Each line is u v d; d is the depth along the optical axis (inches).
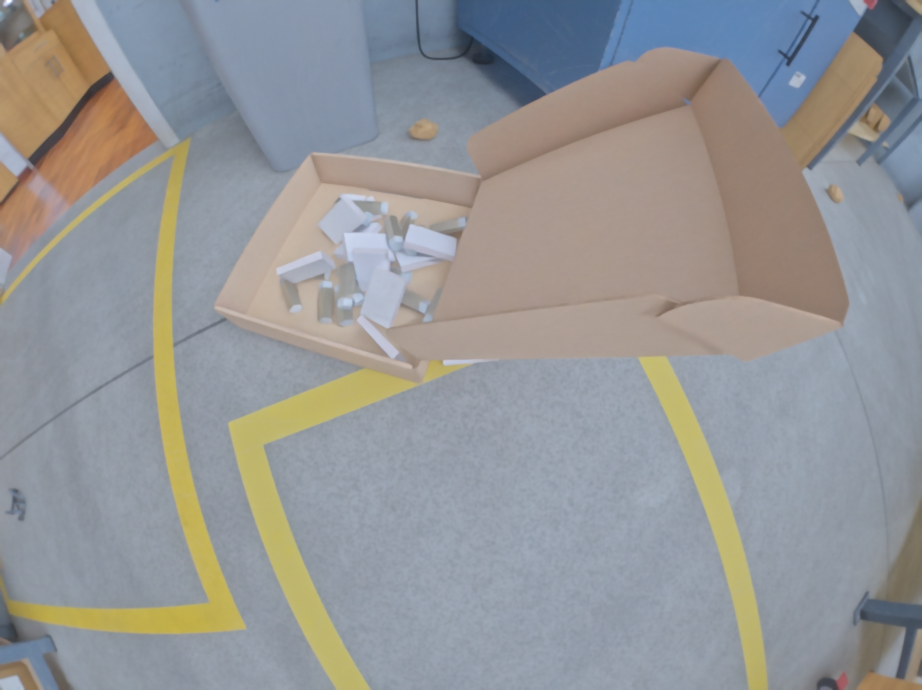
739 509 14.87
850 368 17.96
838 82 13.32
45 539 11.63
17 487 12.50
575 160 13.09
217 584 13.18
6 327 17.97
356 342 17.94
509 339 9.43
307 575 13.88
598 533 14.87
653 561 14.20
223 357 17.58
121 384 16.72
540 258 12.05
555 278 11.12
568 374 17.62
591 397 17.22
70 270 20.16
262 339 17.99
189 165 23.72
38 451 14.17
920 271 25.74
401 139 23.61
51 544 11.65
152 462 15.22
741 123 6.53
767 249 5.64
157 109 20.52
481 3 19.95
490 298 13.07
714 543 14.29
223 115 26.32
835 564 12.35
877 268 23.02
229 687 10.65
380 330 18.18
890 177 40.49
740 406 17.01
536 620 13.35
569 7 13.31
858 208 27.34
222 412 16.51
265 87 15.19
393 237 18.25
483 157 16.40
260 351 17.75
